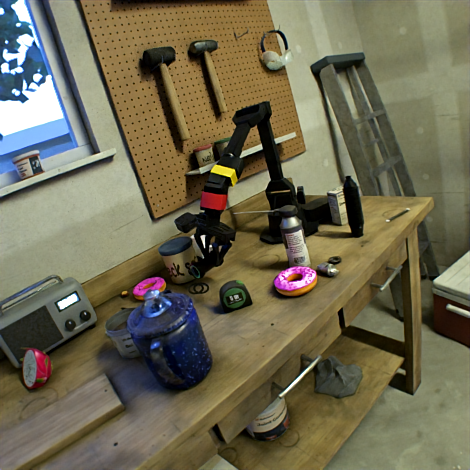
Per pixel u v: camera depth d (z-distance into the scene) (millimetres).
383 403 1292
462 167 1725
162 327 512
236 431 616
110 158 1016
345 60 1561
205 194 824
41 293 807
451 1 1402
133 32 992
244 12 1262
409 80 1753
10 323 717
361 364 1282
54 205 923
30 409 602
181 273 969
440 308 1480
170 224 1170
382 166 1657
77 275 981
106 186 1017
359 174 1616
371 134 1981
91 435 504
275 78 1397
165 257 961
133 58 1003
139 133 1045
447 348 1435
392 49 1744
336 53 1705
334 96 1548
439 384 1272
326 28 1639
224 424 594
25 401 630
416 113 1808
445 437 1050
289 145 1481
